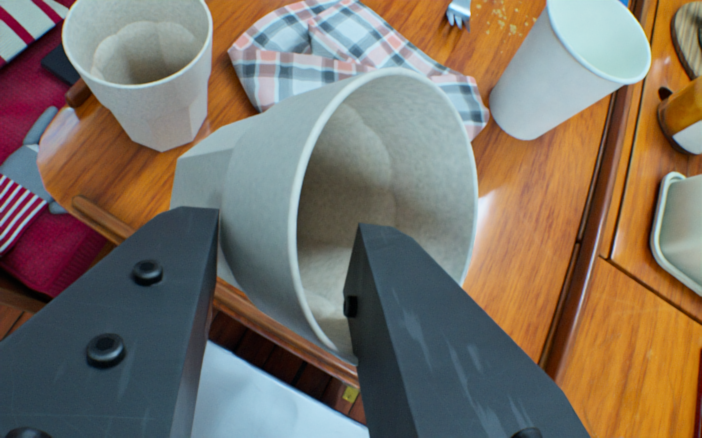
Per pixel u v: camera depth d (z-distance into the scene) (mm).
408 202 160
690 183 365
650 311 346
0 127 535
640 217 377
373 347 95
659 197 382
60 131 277
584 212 364
